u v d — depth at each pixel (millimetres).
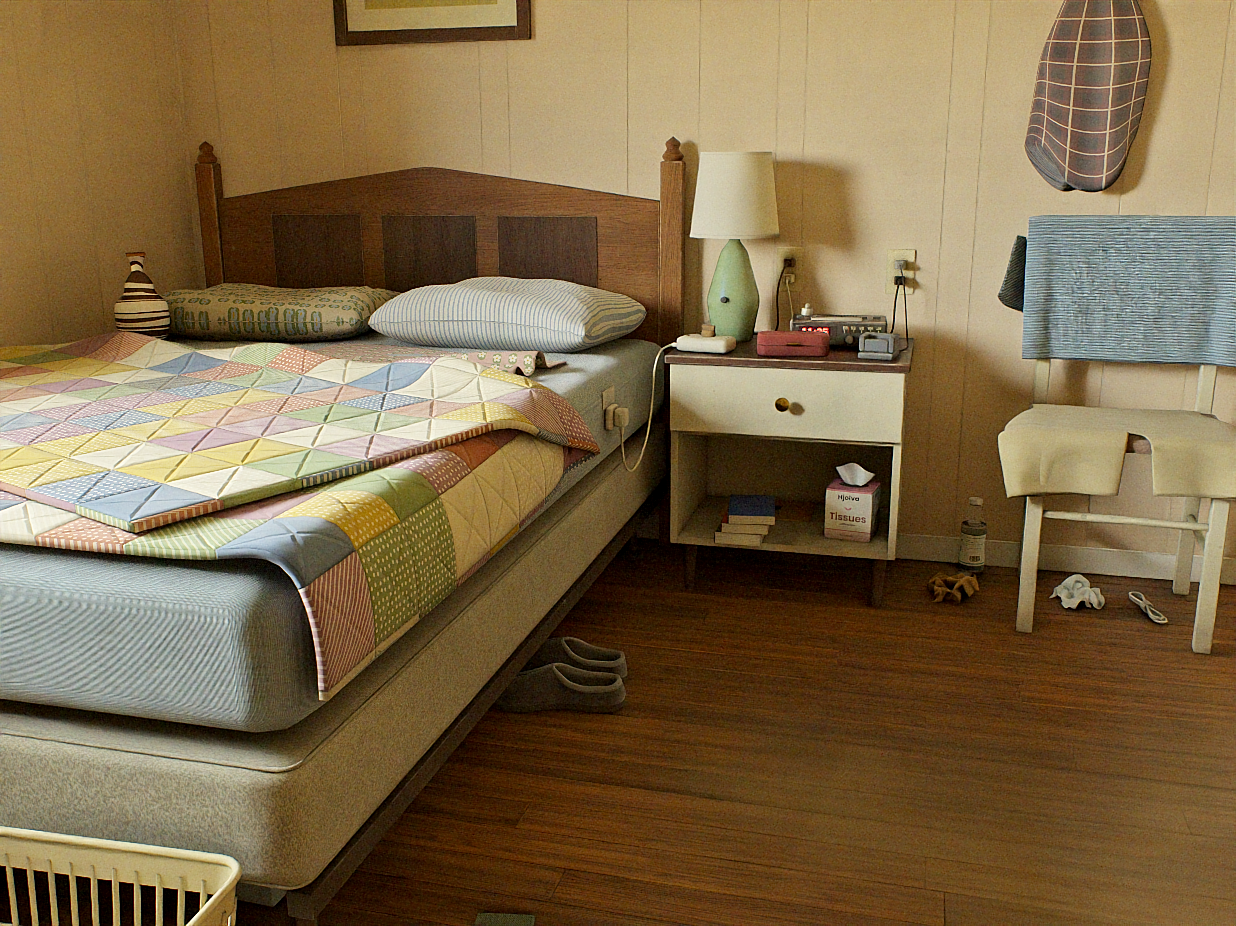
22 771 1391
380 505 1448
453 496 1613
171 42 3234
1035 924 1587
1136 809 1869
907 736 2111
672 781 1959
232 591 1263
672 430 2726
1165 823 1829
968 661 2429
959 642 2526
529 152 3061
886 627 2610
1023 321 2741
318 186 3183
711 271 3015
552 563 2155
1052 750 2058
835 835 1799
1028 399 2889
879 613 2692
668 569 2991
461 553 1616
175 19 3227
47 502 1430
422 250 3146
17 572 1331
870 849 1762
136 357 2410
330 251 3217
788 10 2808
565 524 2230
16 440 1720
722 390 2650
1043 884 1675
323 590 1272
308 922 1478
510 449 1826
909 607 2728
